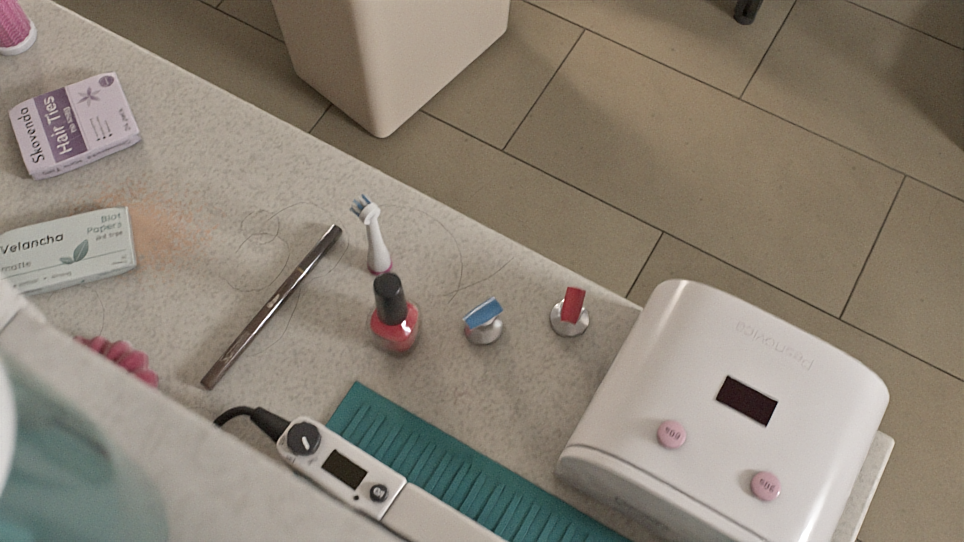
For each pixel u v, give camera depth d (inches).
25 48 27.94
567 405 23.40
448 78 65.37
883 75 66.57
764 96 65.77
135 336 24.15
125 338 24.13
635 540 22.01
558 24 68.43
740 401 20.41
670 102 65.53
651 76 66.47
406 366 23.83
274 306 24.17
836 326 58.38
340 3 52.23
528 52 67.34
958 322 58.52
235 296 24.64
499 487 22.37
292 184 26.09
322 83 63.60
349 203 25.84
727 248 60.67
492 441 23.01
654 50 67.44
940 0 69.49
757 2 66.02
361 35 53.85
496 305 23.40
